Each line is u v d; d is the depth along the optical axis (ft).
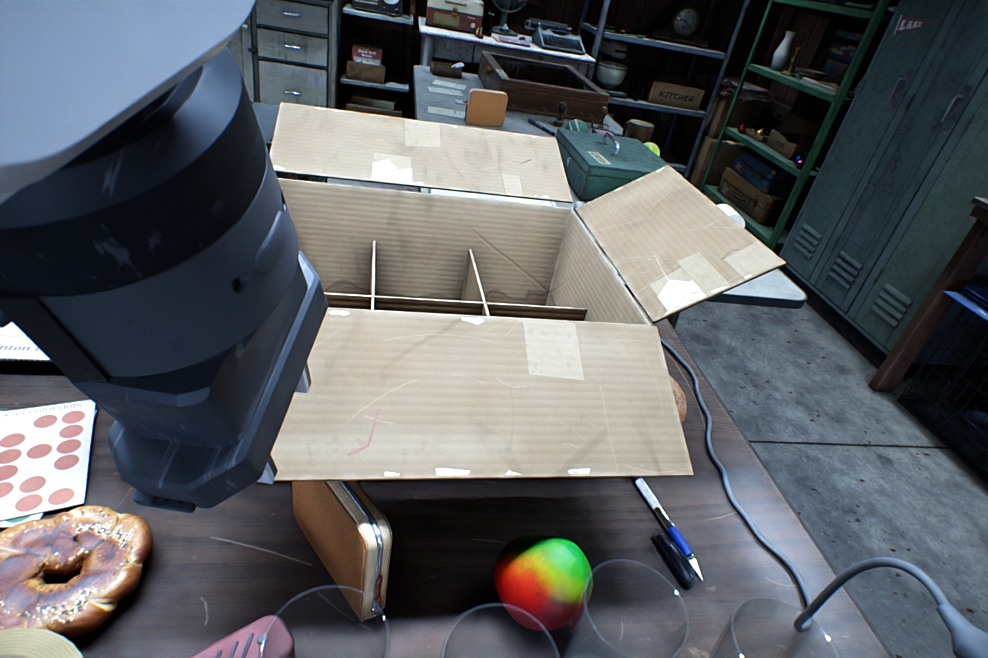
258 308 0.606
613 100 12.688
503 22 12.412
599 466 1.468
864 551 5.251
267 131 6.976
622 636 1.614
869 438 6.708
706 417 2.499
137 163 0.429
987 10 6.900
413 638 1.512
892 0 10.448
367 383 1.442
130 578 1.429
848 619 1.785
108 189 0.421
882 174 8.206
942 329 7.599
